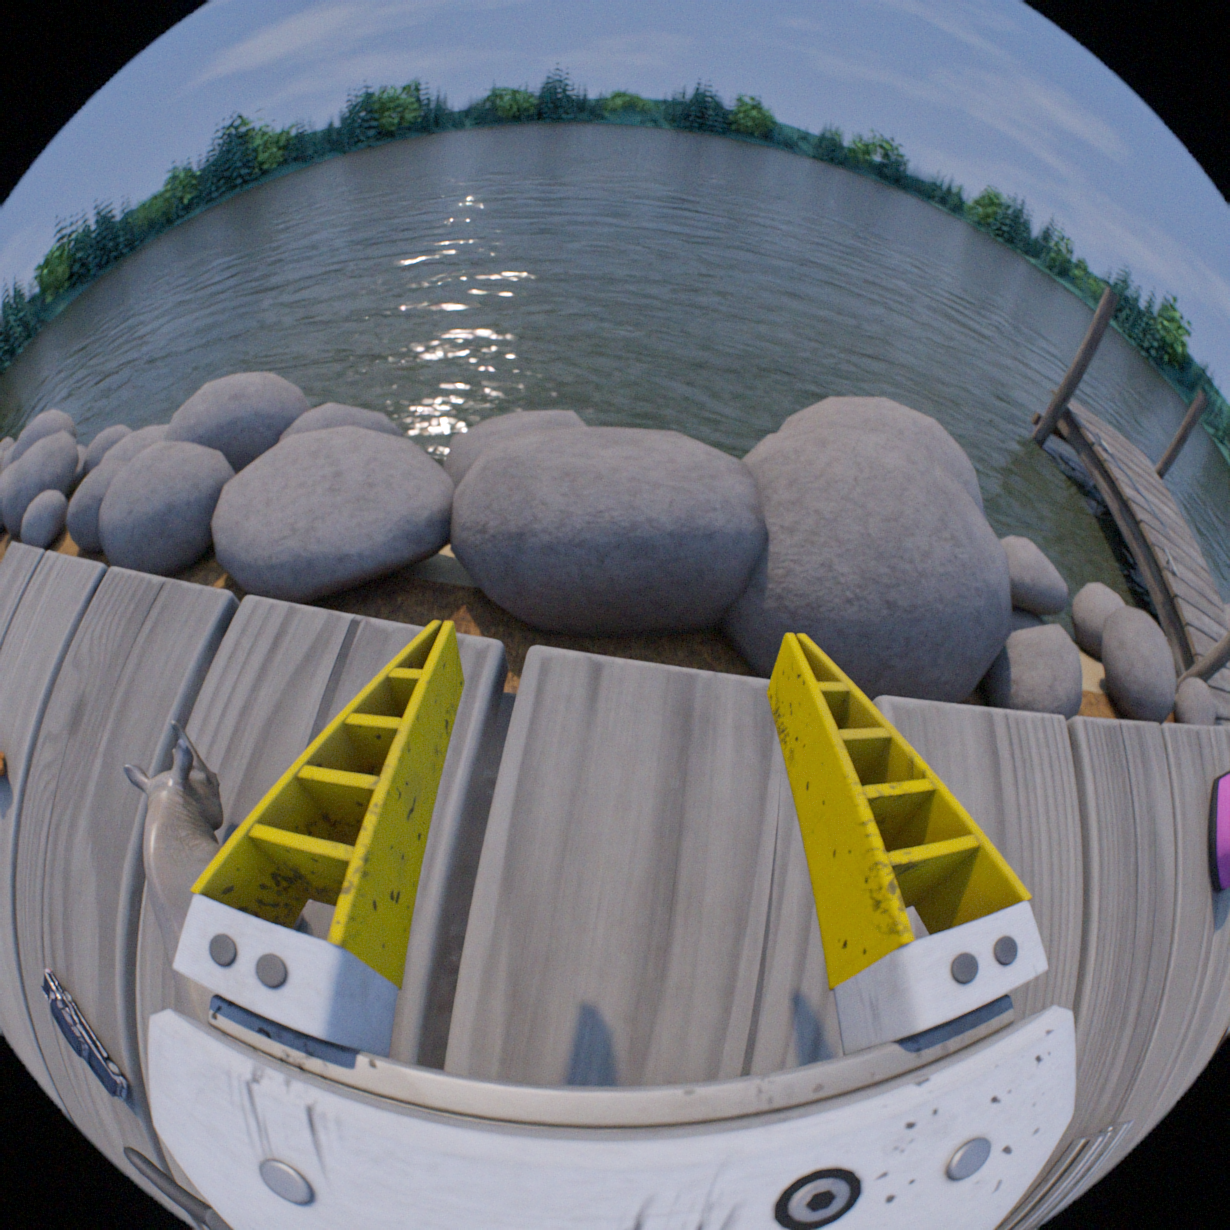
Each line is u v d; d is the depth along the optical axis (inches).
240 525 30.54
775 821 6.37
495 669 7.43
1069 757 6.97
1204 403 45.24
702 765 6.77
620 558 27.86
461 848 6.34
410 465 36.20
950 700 28.91
